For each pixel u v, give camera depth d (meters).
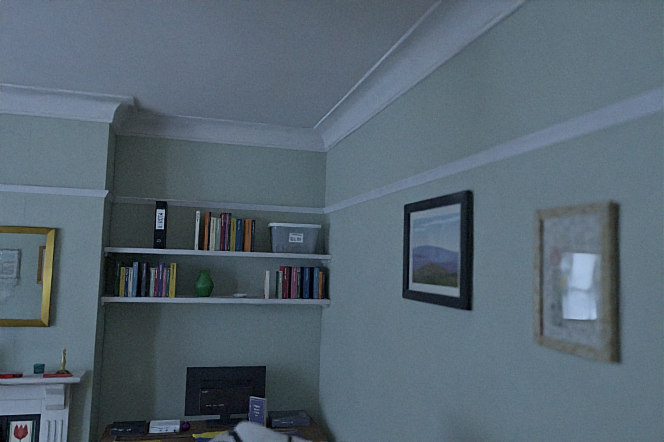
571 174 1.504
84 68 2.948
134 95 3.420
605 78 1.397
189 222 3.977
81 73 3.032
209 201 4.024
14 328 3.318
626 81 1.329
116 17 2.299
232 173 4.082
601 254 1.340
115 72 2.997
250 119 3.921
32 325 3.315
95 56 2.763
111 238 3.832
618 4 1.367
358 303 3.300
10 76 3.124
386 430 2.749
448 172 2.209
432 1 2.071
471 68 2.085
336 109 3.537
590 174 1.433
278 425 3.715
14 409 3.226
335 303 3.807
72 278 3.420
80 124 3.495
